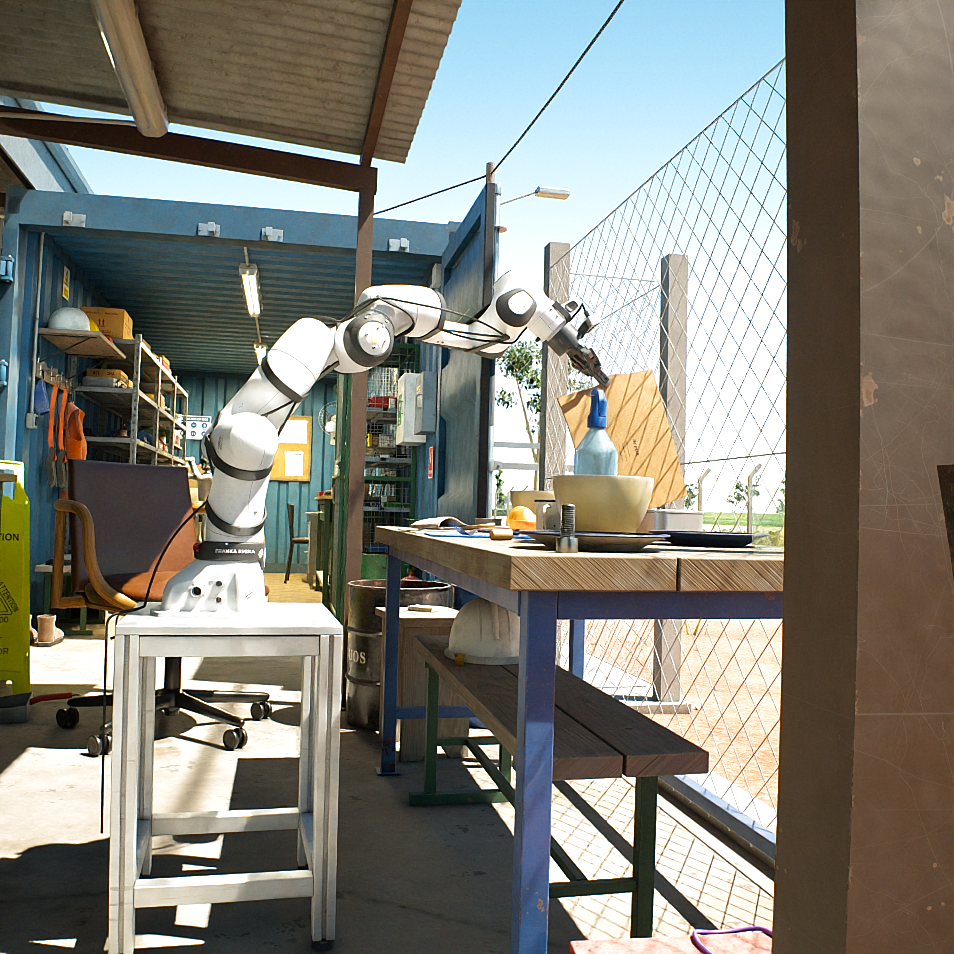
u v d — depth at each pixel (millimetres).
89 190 5724
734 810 1807
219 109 3385
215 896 1518
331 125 3415
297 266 5863
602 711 1630
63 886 1778
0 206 5766
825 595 401
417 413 5493
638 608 1169
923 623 385
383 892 1825
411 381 5679
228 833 2127
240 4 2611
